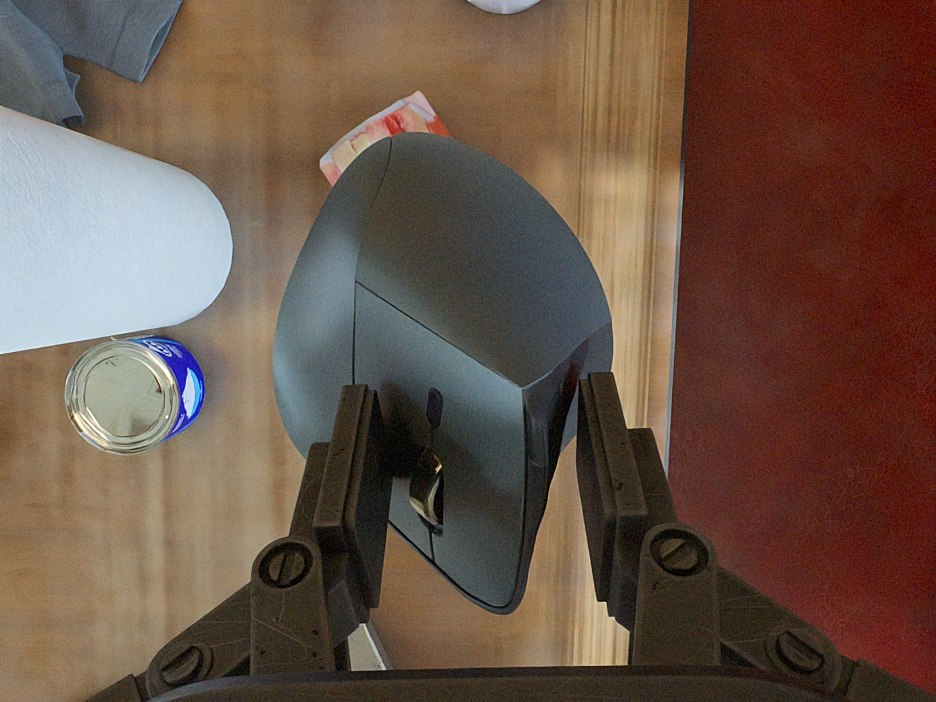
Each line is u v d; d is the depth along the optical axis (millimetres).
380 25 473
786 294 769
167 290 410
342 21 474
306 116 482
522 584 147
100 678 536
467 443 141
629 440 133
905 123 744
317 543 130
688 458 797
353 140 426
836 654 106
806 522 801
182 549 521
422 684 87
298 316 185
